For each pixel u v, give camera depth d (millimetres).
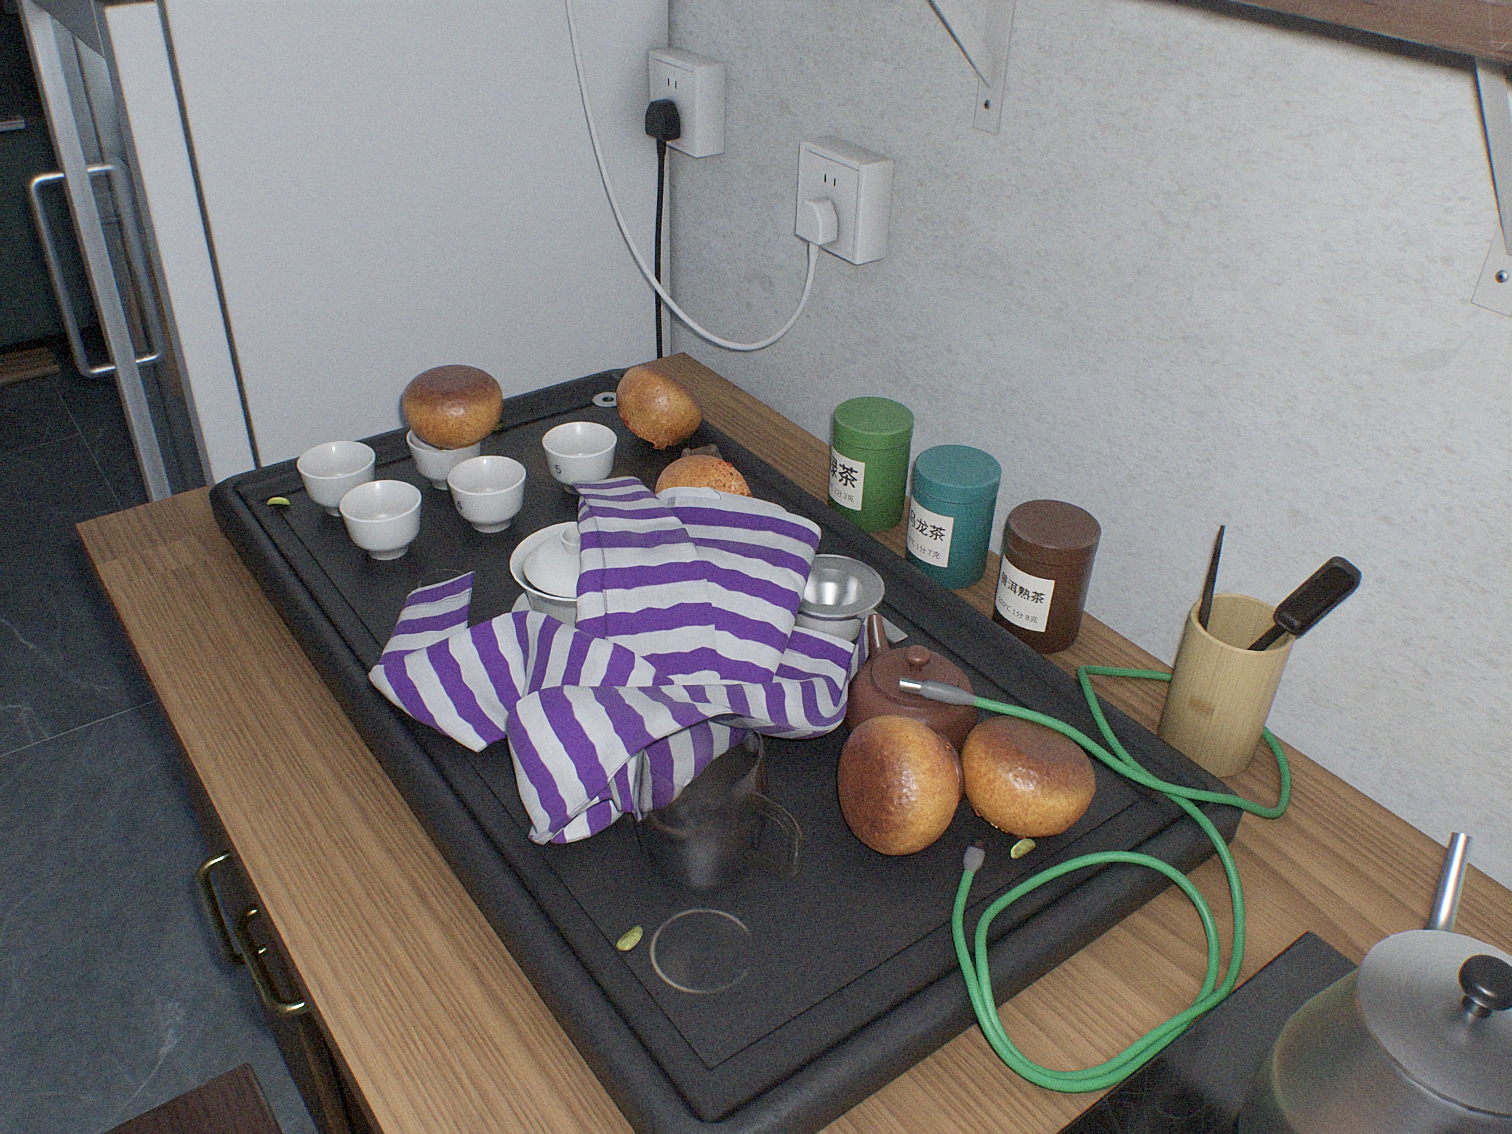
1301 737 876
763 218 1200
